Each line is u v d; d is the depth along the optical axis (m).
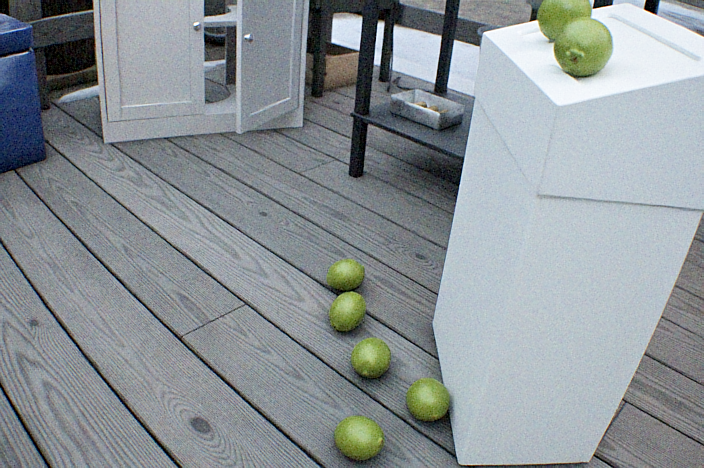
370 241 1.249
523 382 0.676
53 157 1.493
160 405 0.809
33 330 0.909
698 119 0.503
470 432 0.723
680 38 0.572
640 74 0.513
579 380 0.678
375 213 1.367
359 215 1.343
